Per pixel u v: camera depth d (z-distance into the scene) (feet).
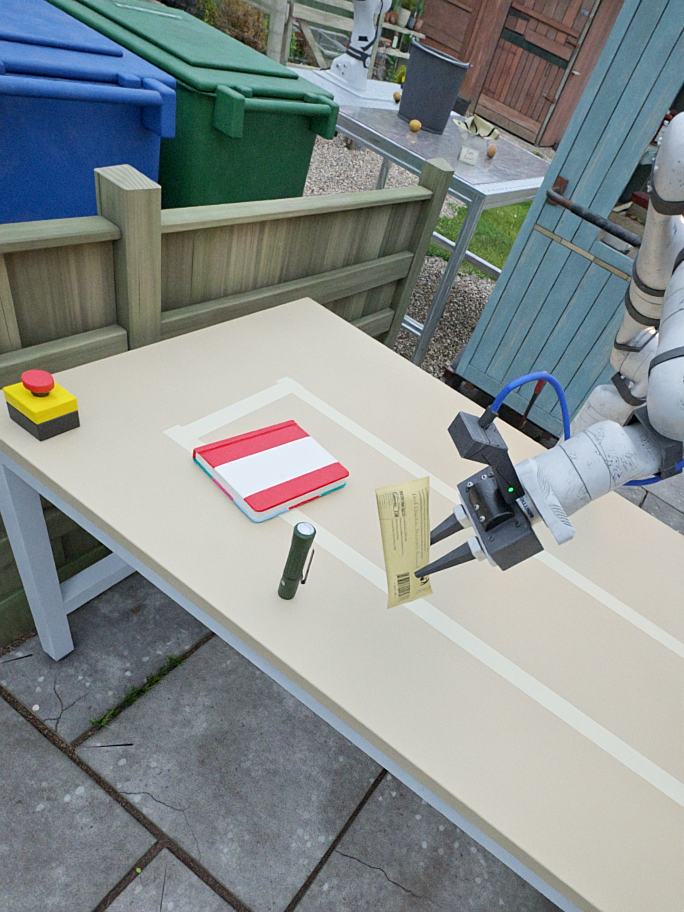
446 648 2.585
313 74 8.868
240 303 4.089
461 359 8.201
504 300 7.432
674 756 2.594
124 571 4.360
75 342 3.173
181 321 3.718
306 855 4.045
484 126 10.117
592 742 2.498
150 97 3.776
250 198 5.408
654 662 2.966
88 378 3.021
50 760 3.929
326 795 4.365
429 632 2.615
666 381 1.626
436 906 4.096
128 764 4.066
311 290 4.727
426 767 2.171
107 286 3.202
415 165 7.540
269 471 2.838
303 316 4.242
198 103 4.376
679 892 2.163
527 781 2.269
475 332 7.866
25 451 2.561
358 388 3.819
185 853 3.864
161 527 2.523
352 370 3.950
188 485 2.741
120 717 4.261
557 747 2.422
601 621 3.046
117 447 2.758
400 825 4.390
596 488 1.769
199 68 4.423
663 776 2.499
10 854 3.521
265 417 3.286
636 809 2.344
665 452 1.723
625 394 3.277
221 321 4.040
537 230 6.777
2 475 2.876
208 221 3.411
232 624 2.342
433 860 4.298
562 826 2.189
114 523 2.456
